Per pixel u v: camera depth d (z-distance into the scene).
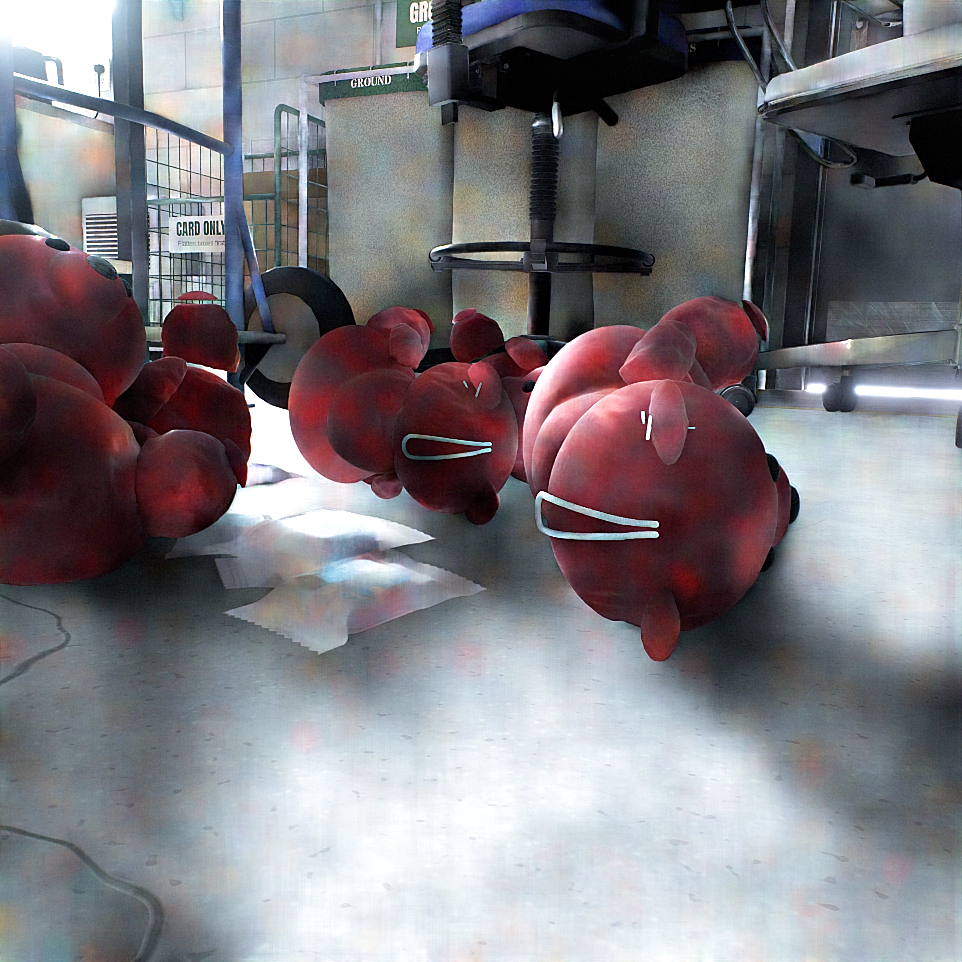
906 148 1.416
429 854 0.173
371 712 0.239
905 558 0.444
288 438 0.897
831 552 0.452
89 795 0.191
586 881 0.166
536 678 0.267
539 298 1.939
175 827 0.180
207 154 3.341
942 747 0.228
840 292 2.607
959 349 1.262
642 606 0.285
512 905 0.158
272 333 1.200
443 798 0.195
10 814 0.183
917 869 0.173
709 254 2.216
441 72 1.709
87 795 0.191
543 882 0.165
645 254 1.825
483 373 0.470
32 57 3.266
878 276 2.561
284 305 1.221
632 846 0.178
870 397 2.265
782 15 2.484
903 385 2.569
